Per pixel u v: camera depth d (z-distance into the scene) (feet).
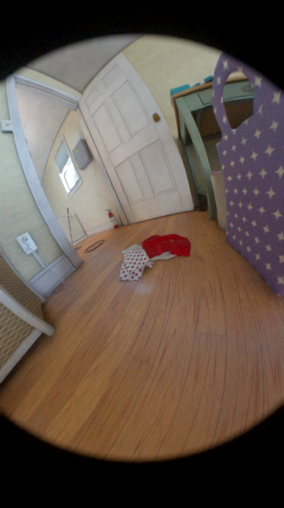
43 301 1.104
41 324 0.518
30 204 1.129
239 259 0.613
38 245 1.295
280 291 0.205
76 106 1.340
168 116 1.455
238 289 0.437
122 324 0.582
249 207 0.415
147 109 1.191
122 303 0.762
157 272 0.959
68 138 2.843
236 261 0.616
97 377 0.266
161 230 2.006
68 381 0.221
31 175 1.004
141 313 0.622
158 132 1.573
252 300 0.326
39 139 2.296
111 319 0.643
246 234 0.517
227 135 0.285
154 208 3.061
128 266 1.127
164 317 0.536
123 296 0.832
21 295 0.594
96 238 4.452
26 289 0.823
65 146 3.153
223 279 0.563
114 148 2.290
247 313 0.294
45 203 1.346
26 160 0.830
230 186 0.540
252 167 0.261
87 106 1.338
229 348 0.220
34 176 1.060
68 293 1.156
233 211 0.620
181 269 0.859
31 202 1.140
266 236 0.318
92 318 0.690
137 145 2.008
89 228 6.443
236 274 0.529
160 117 1.267
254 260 0.448
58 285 1.481
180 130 1.356
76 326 0.636
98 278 1.258
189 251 1.013
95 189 4.307
